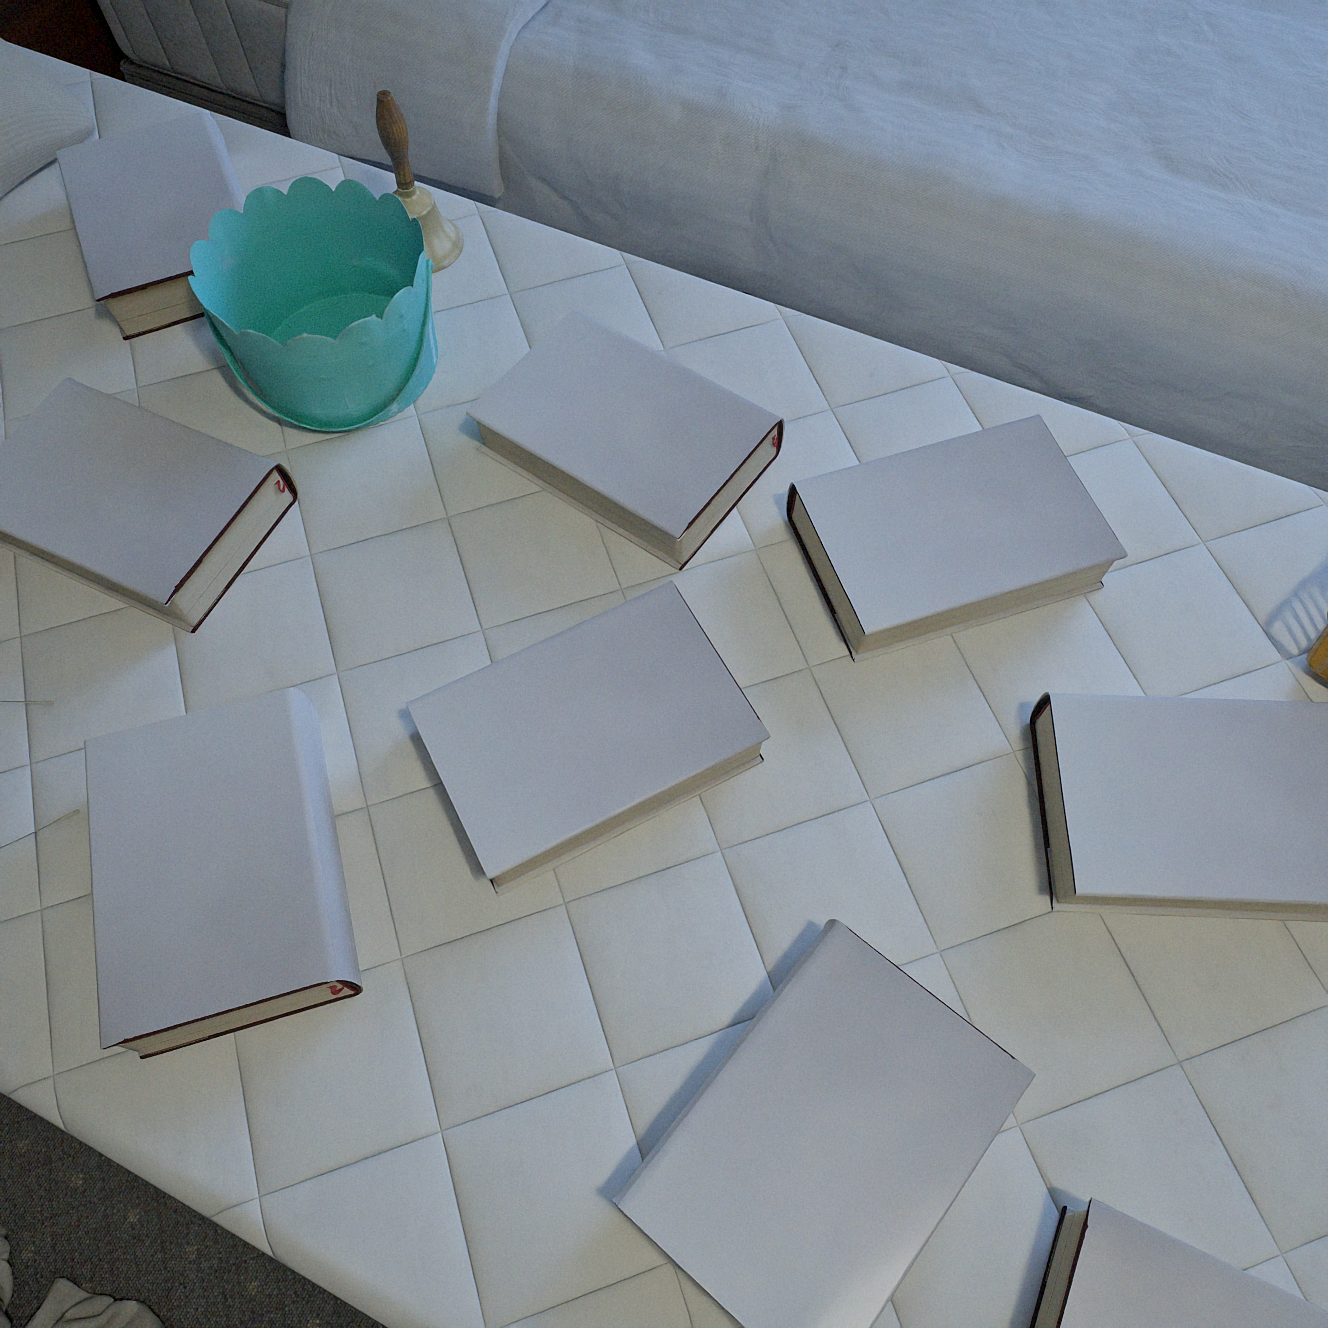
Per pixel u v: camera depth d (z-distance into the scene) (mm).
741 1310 605
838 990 684
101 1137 700
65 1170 1285
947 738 820
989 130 1241
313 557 902
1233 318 1133
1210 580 881
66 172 1046
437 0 1289
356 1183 684
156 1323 1187
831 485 865
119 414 907
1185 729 764
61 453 889
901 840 783
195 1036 715
